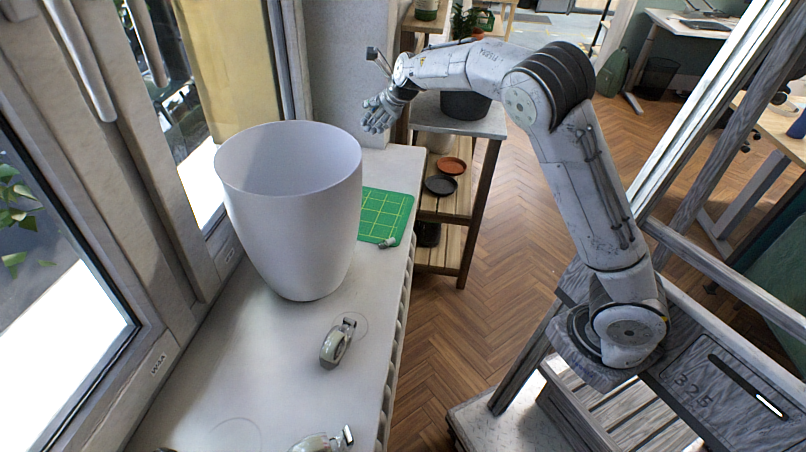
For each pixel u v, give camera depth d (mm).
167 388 669
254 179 792
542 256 2146
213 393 666
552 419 1300
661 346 767
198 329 759
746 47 628
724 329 681
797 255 1580
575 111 526
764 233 1732
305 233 640
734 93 677
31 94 377
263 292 832
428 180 1790
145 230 551
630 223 595
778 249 1672
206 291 732
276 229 625
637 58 4020
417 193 1127
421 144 2060
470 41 651
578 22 6105
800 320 665
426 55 749
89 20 424
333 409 657
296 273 711
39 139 401
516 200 2521
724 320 1880
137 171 551
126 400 559
